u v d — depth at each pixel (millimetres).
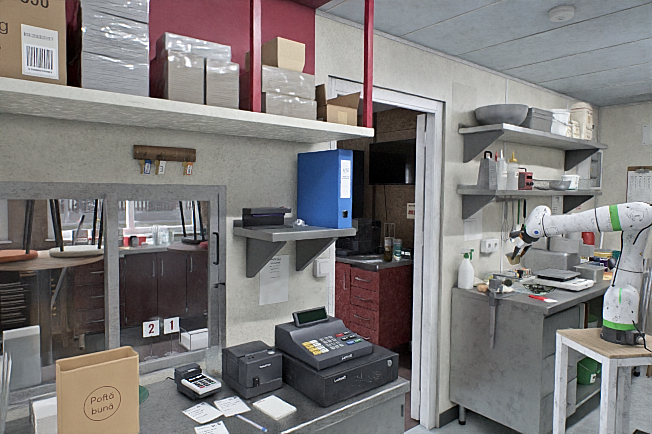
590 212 2075
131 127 1503
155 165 1560
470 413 2905
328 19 2026
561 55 2601
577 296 2535
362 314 3742
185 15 1604
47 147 1351
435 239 2651
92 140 1429
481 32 2242
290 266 1953
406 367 3653
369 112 1690
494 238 3041
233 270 1774
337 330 1653
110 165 1466
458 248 2771
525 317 2374
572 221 2116
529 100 3269
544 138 2913
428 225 2672
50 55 1051
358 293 3775
